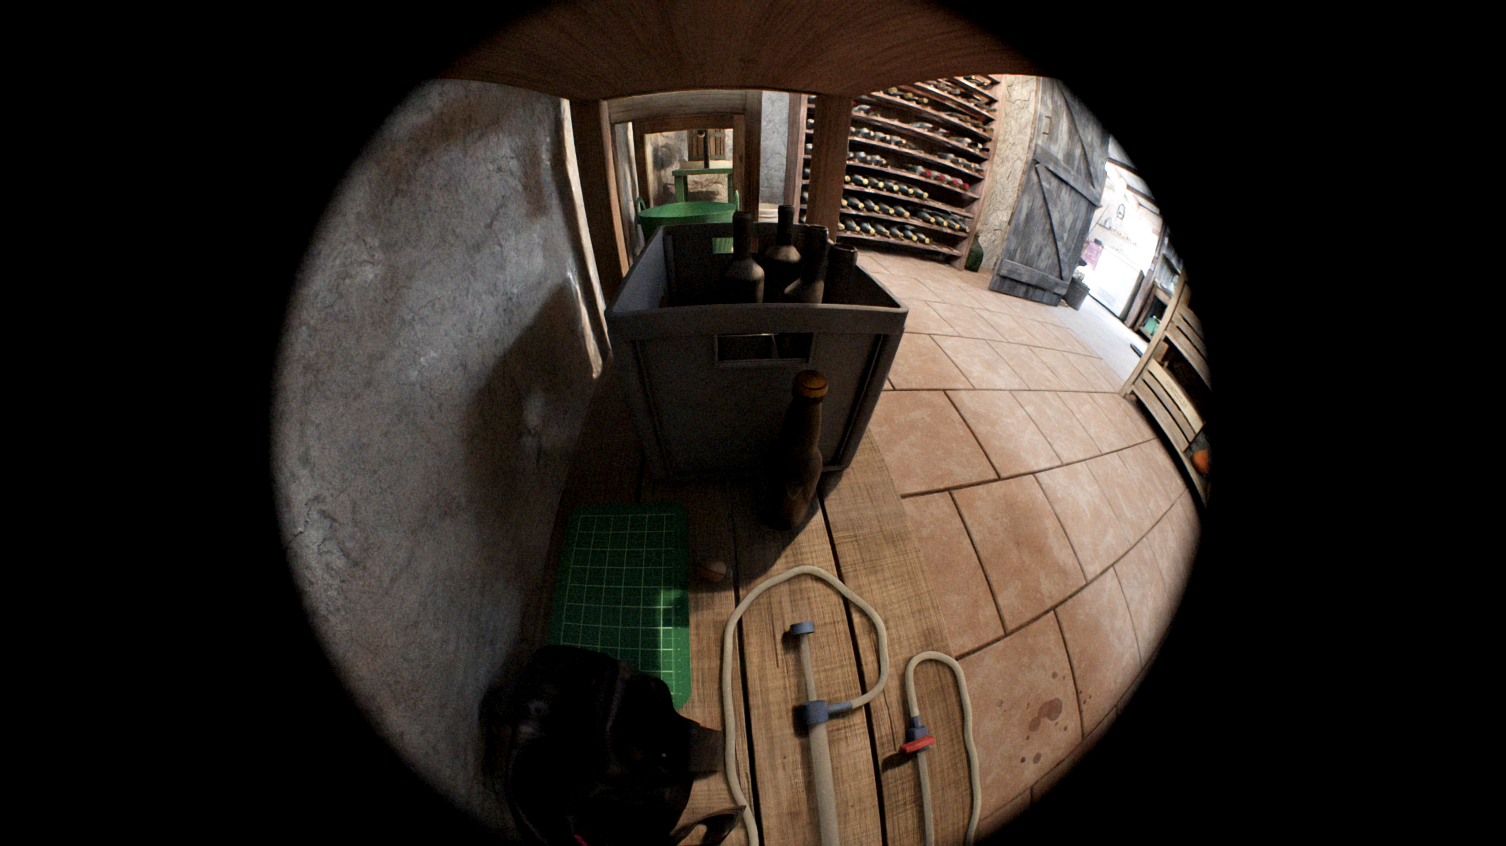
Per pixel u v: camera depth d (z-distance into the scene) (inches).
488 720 7.92
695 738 7.71
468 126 6.99
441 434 9.51
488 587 11.20
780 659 11.69
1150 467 23.74
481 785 5.09
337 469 4.39
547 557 14.42
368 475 5.66
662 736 9.10
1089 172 31.69
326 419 4.03
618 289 11.59
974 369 36.64
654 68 9.67
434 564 8.26
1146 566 14.58
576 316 23.60
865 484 17.96
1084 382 37.70
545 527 17.49
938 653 10.90
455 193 8.16
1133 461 24.87
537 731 7.46
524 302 15.65
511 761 5.89
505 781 5.14
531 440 17.04
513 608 12.56
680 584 13.92
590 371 26.64
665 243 20.60
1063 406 32.36
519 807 4.57
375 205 4.29
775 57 8.75
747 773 8.23
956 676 10.15
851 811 6.60
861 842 5.32
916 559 14.63
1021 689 12.05
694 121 30.47
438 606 7.79
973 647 15.02
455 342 10.29
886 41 5.19
